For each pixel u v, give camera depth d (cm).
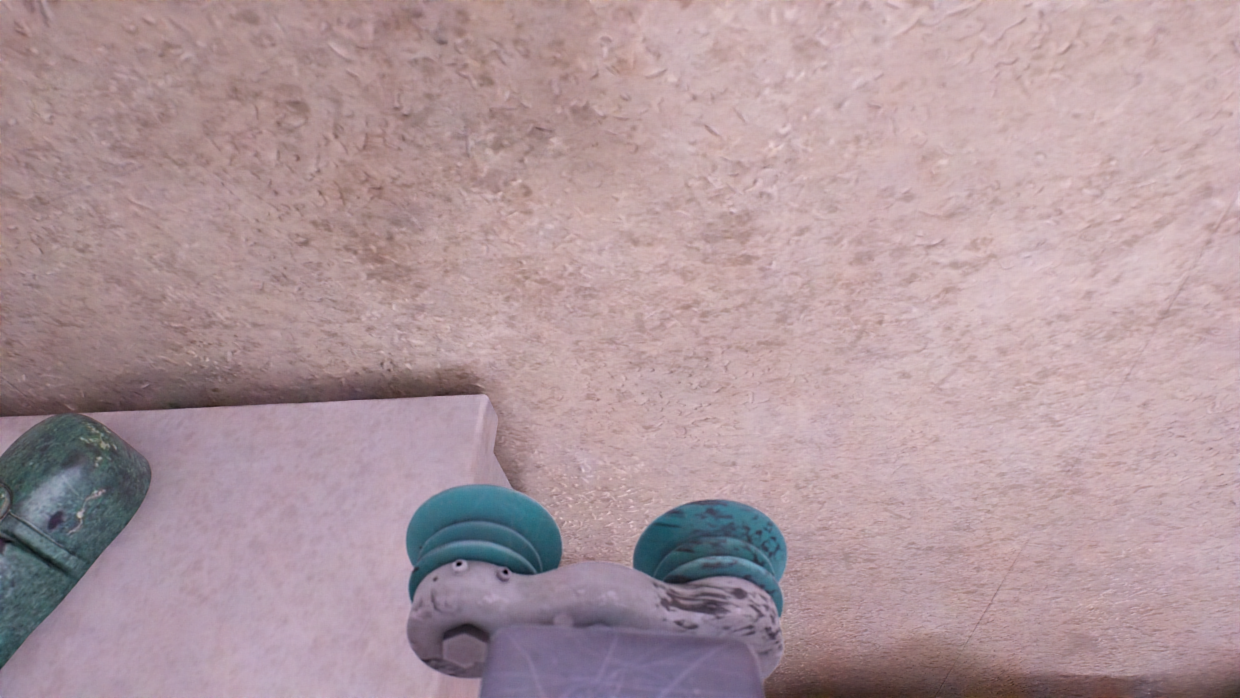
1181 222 28.6
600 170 28.0
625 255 31.3
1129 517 46.3
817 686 76.5
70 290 34.8
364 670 29.5
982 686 73.6
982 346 34.7
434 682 28.9
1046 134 26.0
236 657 30.5
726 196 28.7
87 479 33.3
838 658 69.5
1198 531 47.3
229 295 34.5
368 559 32.2
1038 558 51.4
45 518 32.4
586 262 31.8
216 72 25.7
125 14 24.2
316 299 34.4
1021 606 57.9
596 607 14.5
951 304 32.7
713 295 32.9
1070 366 35.5
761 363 36.5
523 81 25.3
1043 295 32.0
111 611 32.6
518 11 23.5
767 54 24.2
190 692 30.0
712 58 24.4
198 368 39.0
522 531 16.4
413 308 34.6
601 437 42.3
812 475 44.4
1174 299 31.8
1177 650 63.3
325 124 27.1
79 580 33.7
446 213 30.0
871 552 52.0
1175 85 24.4
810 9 23.0
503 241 31.1
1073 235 29.4
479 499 16.2
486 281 32.9
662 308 33.7
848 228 29.6
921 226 29.4
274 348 37.4
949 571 53.7
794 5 22.9
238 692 29.7
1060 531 48.2
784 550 17.1
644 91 25.4
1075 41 23.4
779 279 32.0
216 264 33.0
